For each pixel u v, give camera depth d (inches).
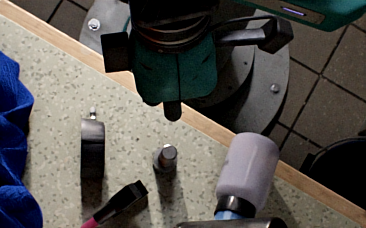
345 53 86.96
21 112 45.40
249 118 82.58
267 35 28.38
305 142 84.64
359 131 84.78
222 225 42.47
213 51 28.22
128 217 46.53
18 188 44.38
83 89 47.66
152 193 46.94
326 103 85.68
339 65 86.63
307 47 86.63
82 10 84.78
